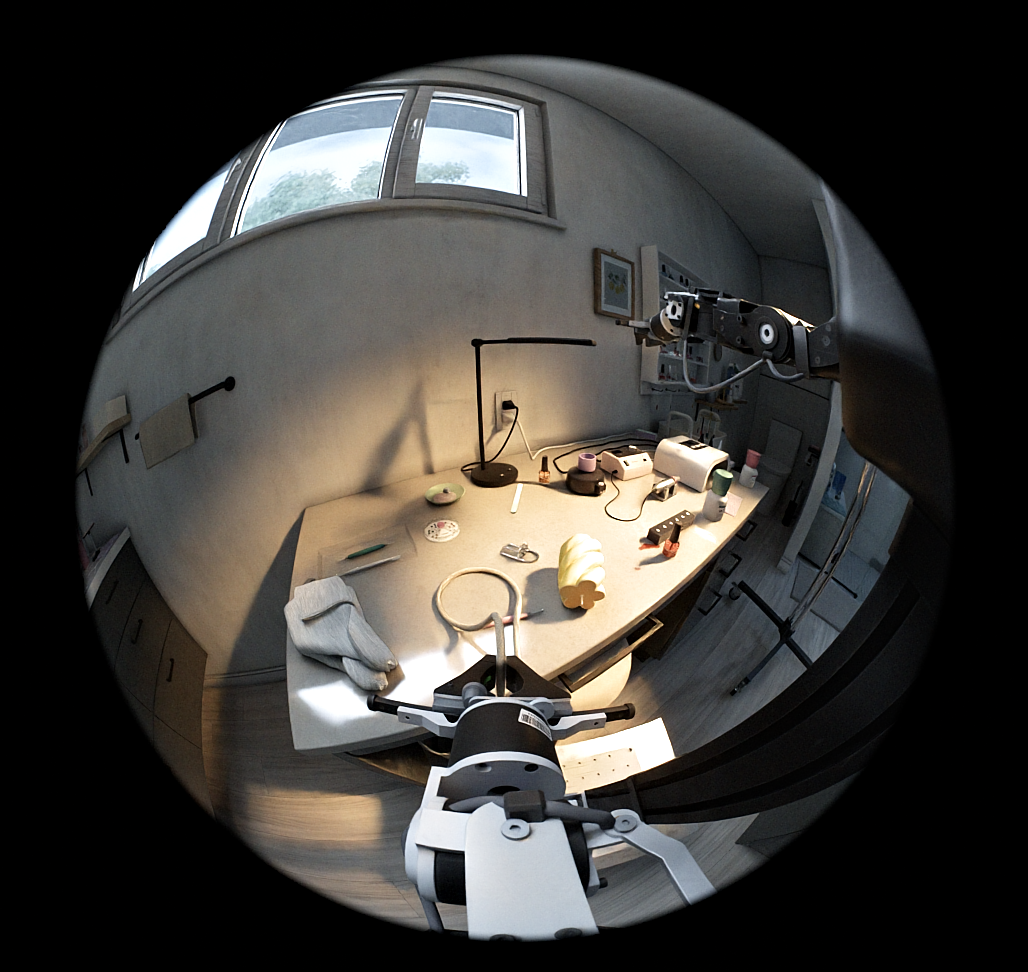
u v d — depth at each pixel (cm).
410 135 25.4
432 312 62.8
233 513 53.1
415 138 25.7
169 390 27.2
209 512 47.6
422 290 58.5
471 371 76.1
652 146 46.5
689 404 138.7
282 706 67.1
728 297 21.8
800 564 129.1
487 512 64.3
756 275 137.2
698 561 47.2
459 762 8.5
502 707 12.6
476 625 33.8
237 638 62.3
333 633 30.7
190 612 46.7
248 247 24.7
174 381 27.6
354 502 68.7
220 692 55.6
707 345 116.0
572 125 34.9
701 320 27.5
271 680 74.9
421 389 71.4
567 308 80.5
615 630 36.3
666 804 9.3
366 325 56.0
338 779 48.3
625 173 56.5
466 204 47.7
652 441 109.7
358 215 37.8
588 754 38.2
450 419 79.4
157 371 21.2
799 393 161.1
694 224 84.2
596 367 96.6
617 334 94.6
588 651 34.3
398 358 64.4
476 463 87.6
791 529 168.2
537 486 75.0
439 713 14.1
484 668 20.4
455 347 70.6
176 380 28.0
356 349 57.6
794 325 12.7
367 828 33.4
